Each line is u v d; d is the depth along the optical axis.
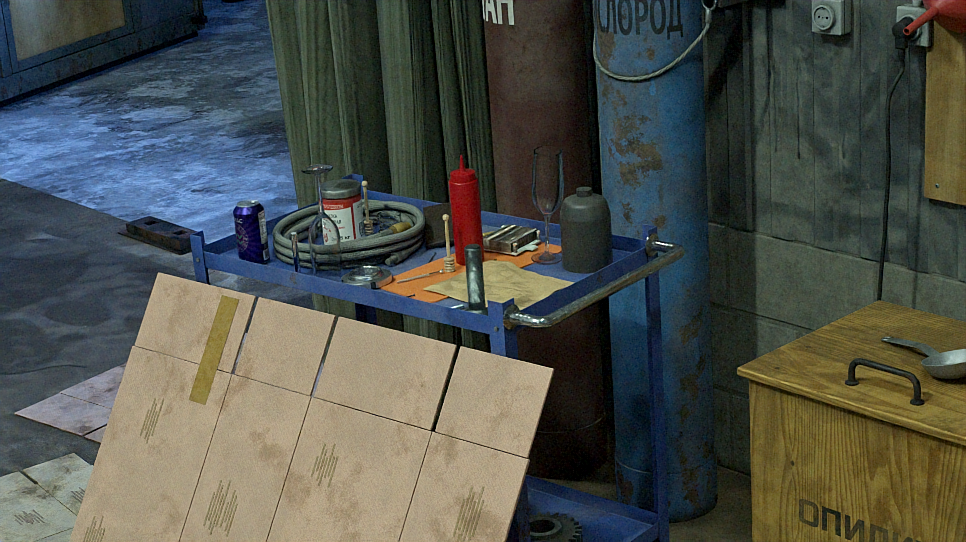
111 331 5.230
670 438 3.787
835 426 2.959
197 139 7.315
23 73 8.113
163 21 9.005
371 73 4.042
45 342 5.182
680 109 3.558
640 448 3.816
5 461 4.404
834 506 3.011
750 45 3.685
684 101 3.558
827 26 3.458
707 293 3.743
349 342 3.163
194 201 6.459
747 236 3.830
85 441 4.486
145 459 3.382
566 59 3.788
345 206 3.411
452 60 3.967
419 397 3.037
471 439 2.949
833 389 2.953
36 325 5.325
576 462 4.084
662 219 3.623
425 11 4.000
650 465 3.818
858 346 3.122
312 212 3.562
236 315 3.345
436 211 3.536
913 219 3.488
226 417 3.288
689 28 3.522
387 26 3.978
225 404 3.298
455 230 3.284
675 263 3.658
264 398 3.245
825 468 3.002
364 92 4.037
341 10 3.951
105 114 7.853
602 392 4.123
